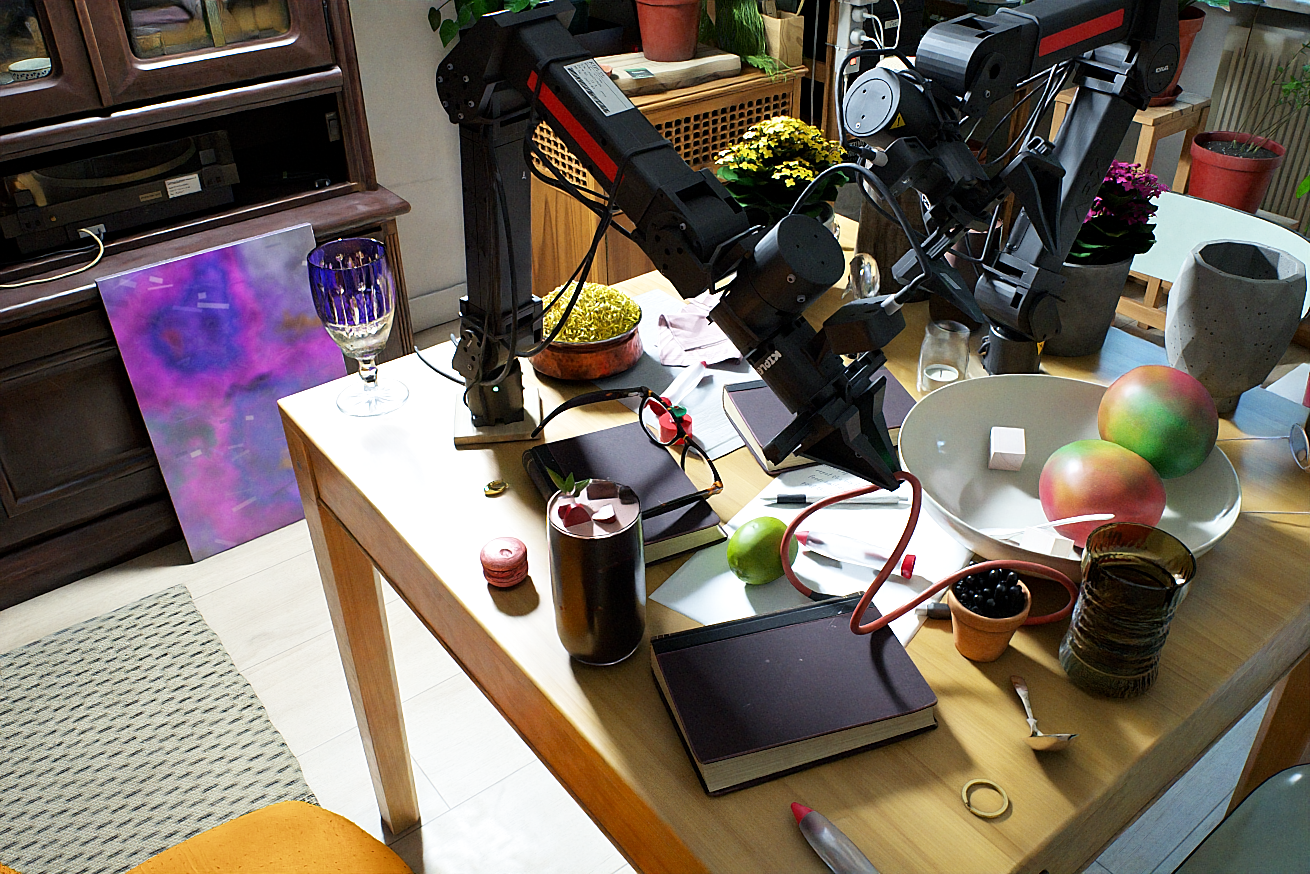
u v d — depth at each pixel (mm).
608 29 2579
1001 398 1097
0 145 1774
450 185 2829
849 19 2521
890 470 843
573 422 1172
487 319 1025
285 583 2085
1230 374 1115
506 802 1650
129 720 1787
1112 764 775
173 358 1983
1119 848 1563
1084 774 768
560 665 868
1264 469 1080
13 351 1858
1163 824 1595
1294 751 1276
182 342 1984
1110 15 997
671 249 833
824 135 2730
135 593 2064
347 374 2309
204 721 1784
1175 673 849
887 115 892
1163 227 1619
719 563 971
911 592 934
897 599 927
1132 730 801
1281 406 1180
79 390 1958
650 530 967
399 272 2283
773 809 748
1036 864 727
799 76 2560
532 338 1100
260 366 2091
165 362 1977
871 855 716
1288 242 1476
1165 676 846
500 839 1594
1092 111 1080
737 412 1146
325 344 2159
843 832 732
